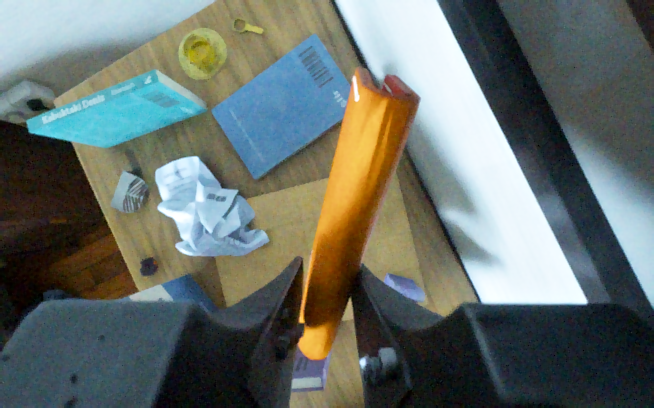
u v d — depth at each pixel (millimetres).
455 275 443
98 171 516
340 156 112
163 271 505
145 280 510
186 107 453
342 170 100
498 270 310
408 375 57
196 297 470
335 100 444
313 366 294
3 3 720
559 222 132
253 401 64
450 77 217
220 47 479
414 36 244
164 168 489
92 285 1542
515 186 201
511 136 136
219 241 445
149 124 473
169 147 497
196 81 487
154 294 409
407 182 448
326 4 456
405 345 60
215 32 480
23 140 1075
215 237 422
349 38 454
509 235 245
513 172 195
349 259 109
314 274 124
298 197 466
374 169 92
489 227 279
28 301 1596
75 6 801
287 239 471
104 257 1528
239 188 483
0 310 1220
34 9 763
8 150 1010
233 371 52
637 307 123
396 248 449
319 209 463
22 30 798
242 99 462
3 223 919
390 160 91
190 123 491
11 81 926
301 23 462
